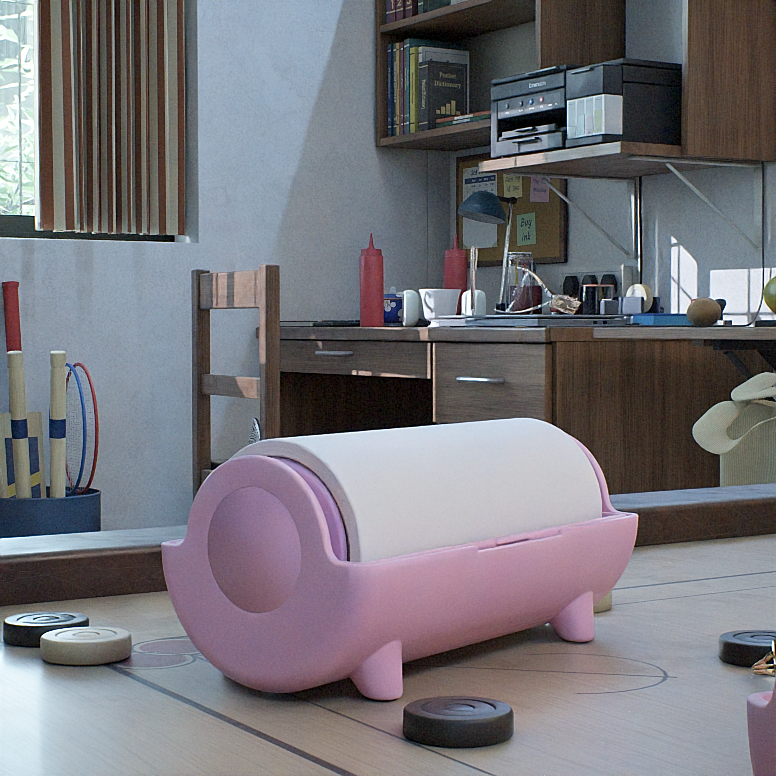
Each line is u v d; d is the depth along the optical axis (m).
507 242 3.921
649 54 3.612
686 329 2.721
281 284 4.031
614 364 3.090
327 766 0.439
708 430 2.094
